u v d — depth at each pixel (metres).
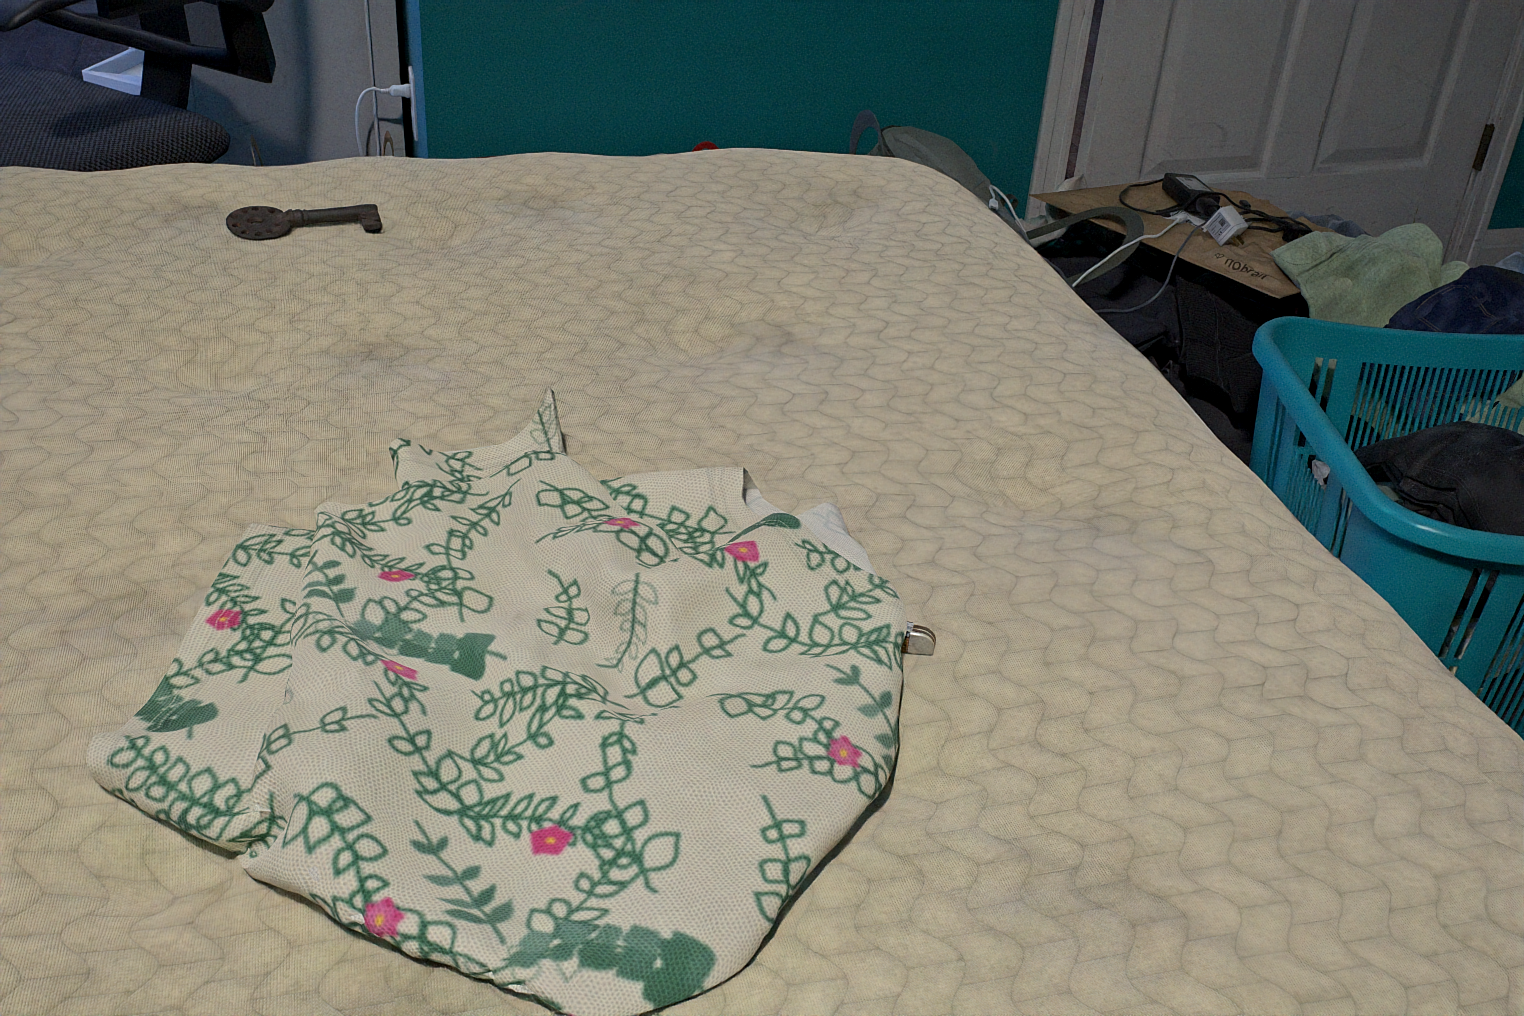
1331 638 0.697
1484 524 1.746
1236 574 0.741
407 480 0.750
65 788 0.569
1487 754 0.635
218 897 0.536
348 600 0.642
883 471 0.805
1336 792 0.604
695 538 0.732
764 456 0.811
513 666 0.611
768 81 2.467
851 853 0.566
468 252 1.033
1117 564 0.741
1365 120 2.806
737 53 2.427
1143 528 0.775
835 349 0.933
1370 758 0.624
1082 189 2.528
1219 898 0.551
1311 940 0.537
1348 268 2.217
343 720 0.555
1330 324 2.006
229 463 0.768
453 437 0.806
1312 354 2.024
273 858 0.519
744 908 0.513
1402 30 2.725
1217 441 0.888
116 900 0.536
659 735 0.575
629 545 0.681
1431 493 1.792
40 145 1.840
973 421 0.861
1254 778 0.609
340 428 0.809
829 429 0.839
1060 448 0.848
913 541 0.749
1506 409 2.071
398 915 0.500
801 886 0.547
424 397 0.842
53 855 0.543
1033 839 0.577
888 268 1.044
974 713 0.643
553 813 0.552
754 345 0.942
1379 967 0.530
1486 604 1.629
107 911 0.528
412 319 0.927
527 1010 0.489
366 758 0.544
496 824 0.554
